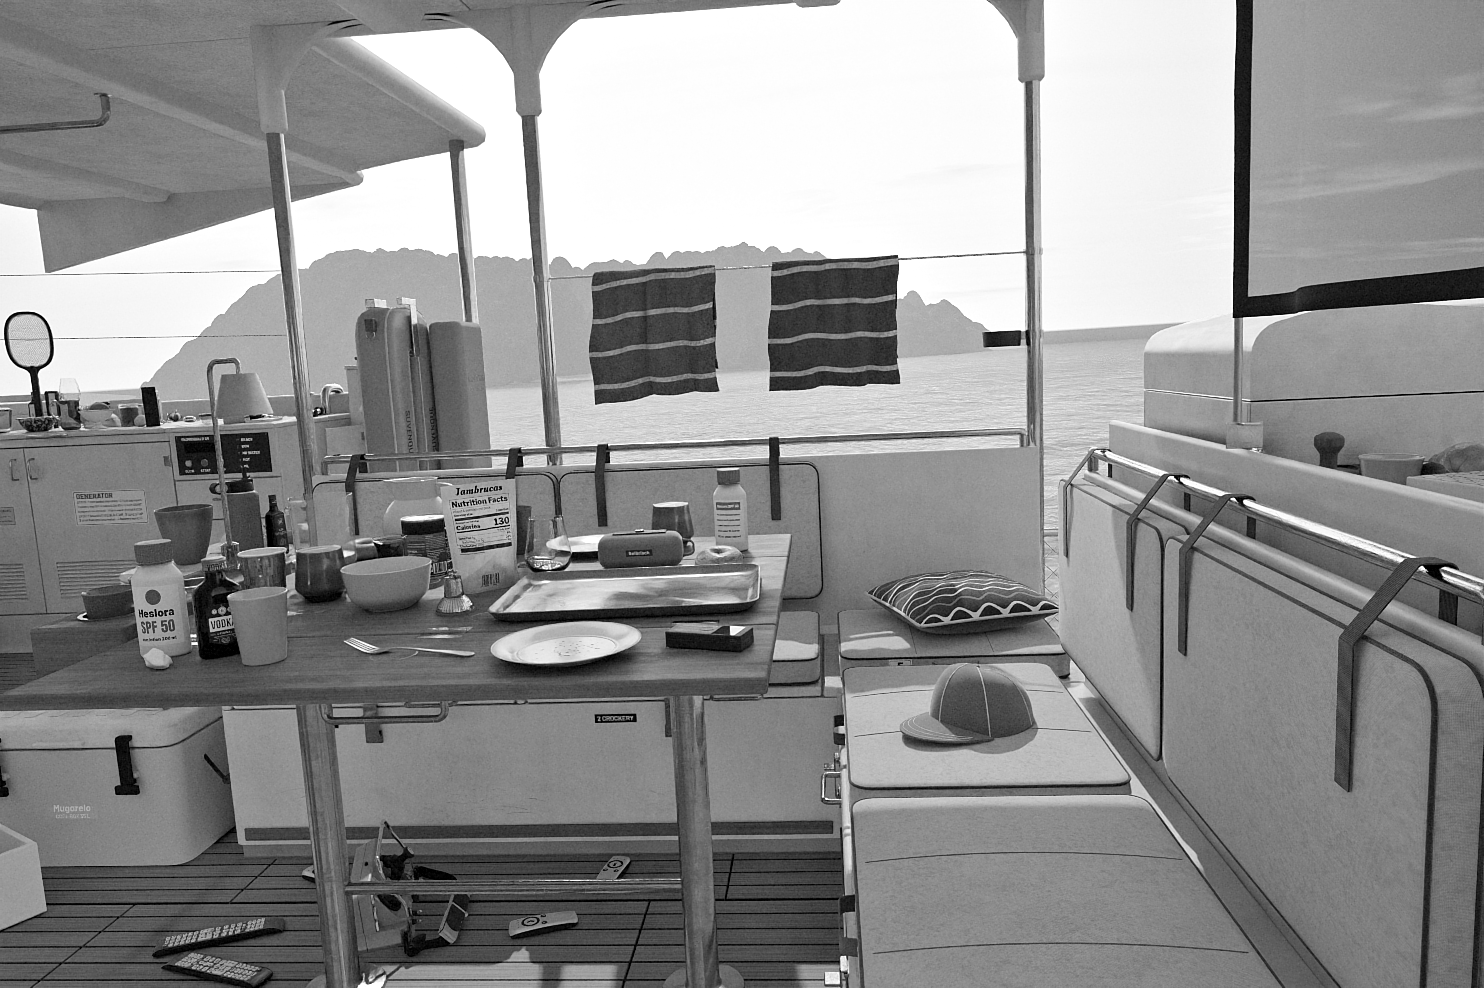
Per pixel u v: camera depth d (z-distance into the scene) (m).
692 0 2.651
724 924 2.048
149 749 2.343
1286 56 1.293
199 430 4.286
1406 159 0.999
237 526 2.849
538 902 2.167
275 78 2.707
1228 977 1.052
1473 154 0.929
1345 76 1.055
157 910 2.210
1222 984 1.039
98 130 3.691
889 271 2.665
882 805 1.494
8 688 3.930
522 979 1.896
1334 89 1.072
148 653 1.395
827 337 2.697
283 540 2.960
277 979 1.934
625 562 1.905
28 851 2.188
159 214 4.986
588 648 1.373
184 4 2.510
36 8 2.489
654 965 1.920
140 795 2.365
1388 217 1.022
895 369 2.704
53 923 2.177
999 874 1.265
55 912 2.223
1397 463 1.263
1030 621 2.320
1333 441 1.414
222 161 4.307
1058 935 1.127
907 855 1.335
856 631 2.429
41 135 3.723
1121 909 1.177
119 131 3.720
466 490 1.770
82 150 3.987
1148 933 1.129
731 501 2.026
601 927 2.059
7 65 2.911
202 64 2.988
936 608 2.271
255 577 1.716
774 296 2.687
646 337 2.746
